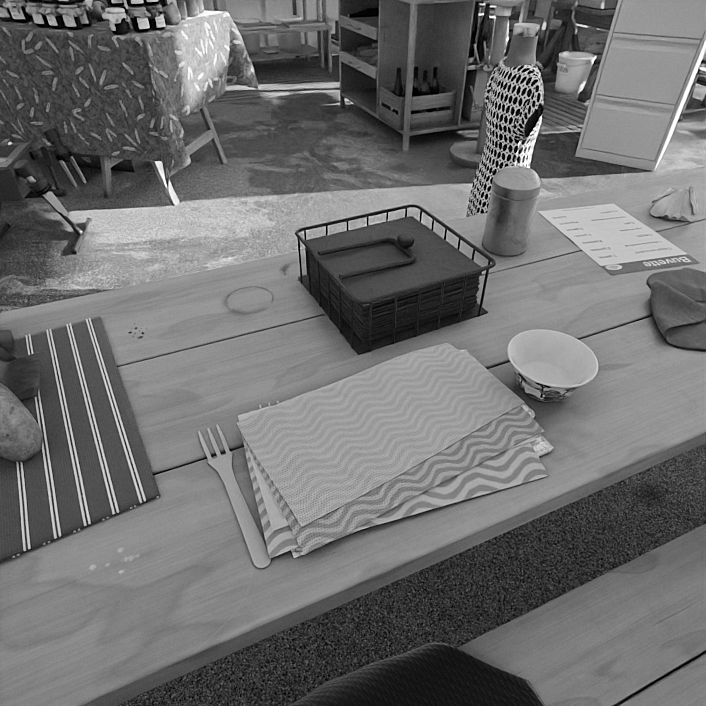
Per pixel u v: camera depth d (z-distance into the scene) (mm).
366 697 579
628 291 696
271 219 2562
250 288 693
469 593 1157
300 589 385
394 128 3341
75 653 351
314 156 3234
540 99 1557
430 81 3500
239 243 2374
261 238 2412
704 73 3705
